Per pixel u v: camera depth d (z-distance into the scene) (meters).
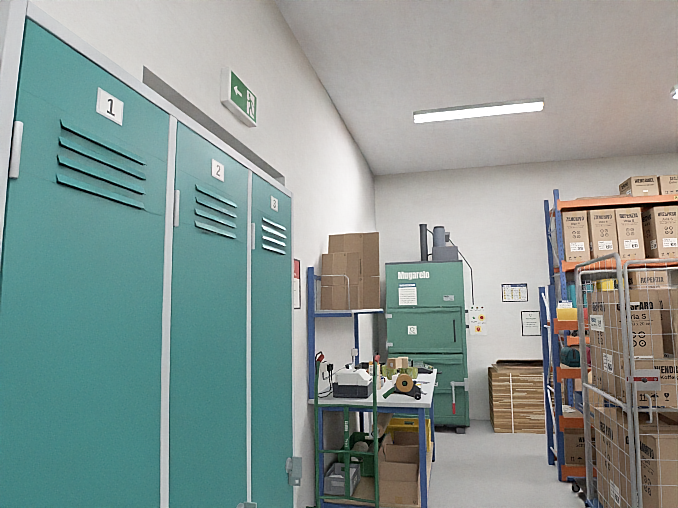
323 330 3.427
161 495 0.649
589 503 2.736
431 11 2.804
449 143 5.145
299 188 3.010
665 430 2.227
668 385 2.143
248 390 0.956
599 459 2.725
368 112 4.296
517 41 3.131
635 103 4.100
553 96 3.977
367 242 3.443
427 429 3.864
